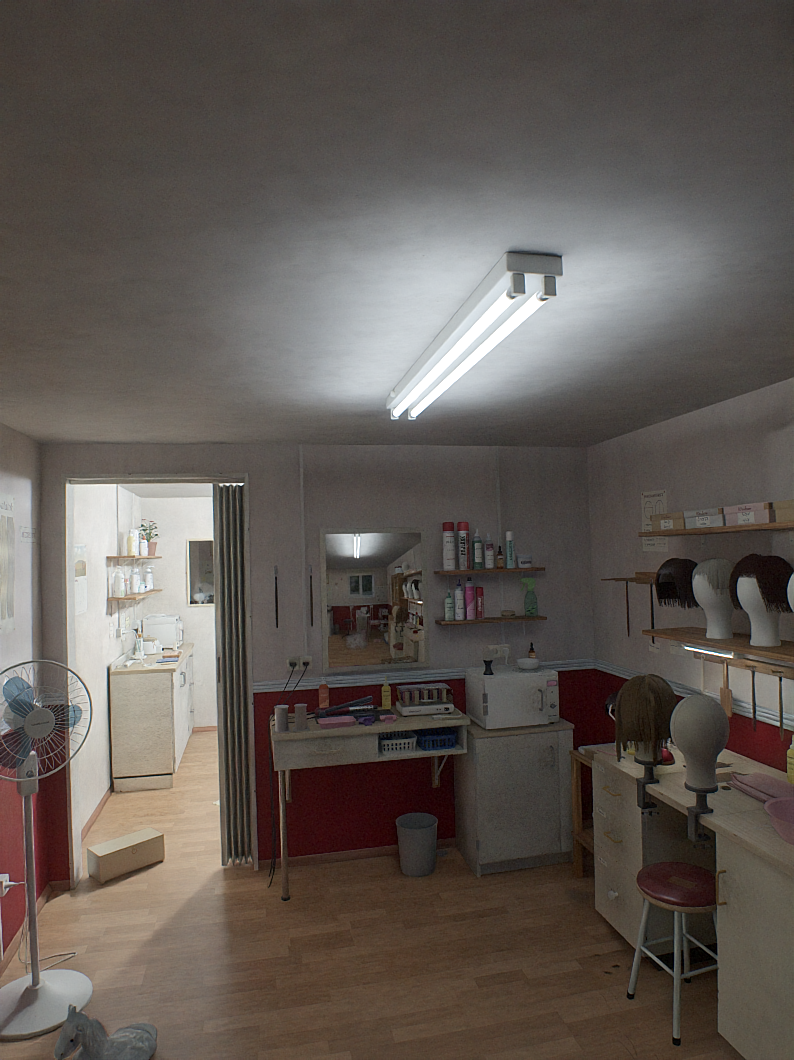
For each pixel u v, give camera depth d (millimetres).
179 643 5730
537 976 2410
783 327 1789
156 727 4601
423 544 3582
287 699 3419
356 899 3025
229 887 3159
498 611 3690
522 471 3760
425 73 803
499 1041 2077
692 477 2913
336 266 1356
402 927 2778
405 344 1880
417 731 3462
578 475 3834
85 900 3035
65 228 1151
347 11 702
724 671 2632
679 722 2033
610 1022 2141
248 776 3451
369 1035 2124
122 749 4545
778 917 1740
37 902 2934
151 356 1911
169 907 2973
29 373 2027
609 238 1258
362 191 1074
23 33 706
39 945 2657
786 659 2065
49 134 888
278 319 1650
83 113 849
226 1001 2308
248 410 2656
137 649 5090
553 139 944
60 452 3236
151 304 1521
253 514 3426
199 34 726
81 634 3916
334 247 1271
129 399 2407
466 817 3360
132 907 2973
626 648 3468
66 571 3210
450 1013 2222
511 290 1320
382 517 3572
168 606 6124
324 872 3301
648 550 3256
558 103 864
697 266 1389
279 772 3059
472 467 3696
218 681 3371
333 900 3020
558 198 1109
